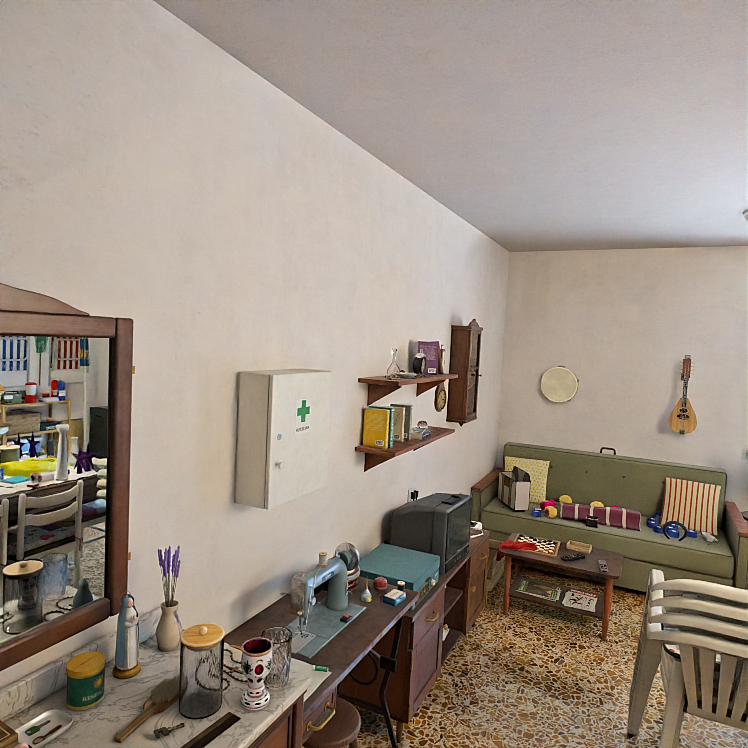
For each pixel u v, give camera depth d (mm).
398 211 2985
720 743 2593
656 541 4006
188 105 1630
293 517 2280
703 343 4592
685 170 2676
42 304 1249
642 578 4040
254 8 1509
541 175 2864
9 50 1180
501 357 5289
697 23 1480
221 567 1903
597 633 3540
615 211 3536
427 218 3364
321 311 2362
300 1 1467
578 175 2834
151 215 1539
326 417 2169
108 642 1472
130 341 1464
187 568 1758
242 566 2005
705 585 1978
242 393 1903
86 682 1287
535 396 5215
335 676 1724
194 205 1678
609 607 3430
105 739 1201
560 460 4911
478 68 1780
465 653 3240
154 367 1585
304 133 2161
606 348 4926
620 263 4854
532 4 1432
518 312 5262
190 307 1693
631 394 4847
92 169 1371
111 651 1483
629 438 4865
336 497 2593
